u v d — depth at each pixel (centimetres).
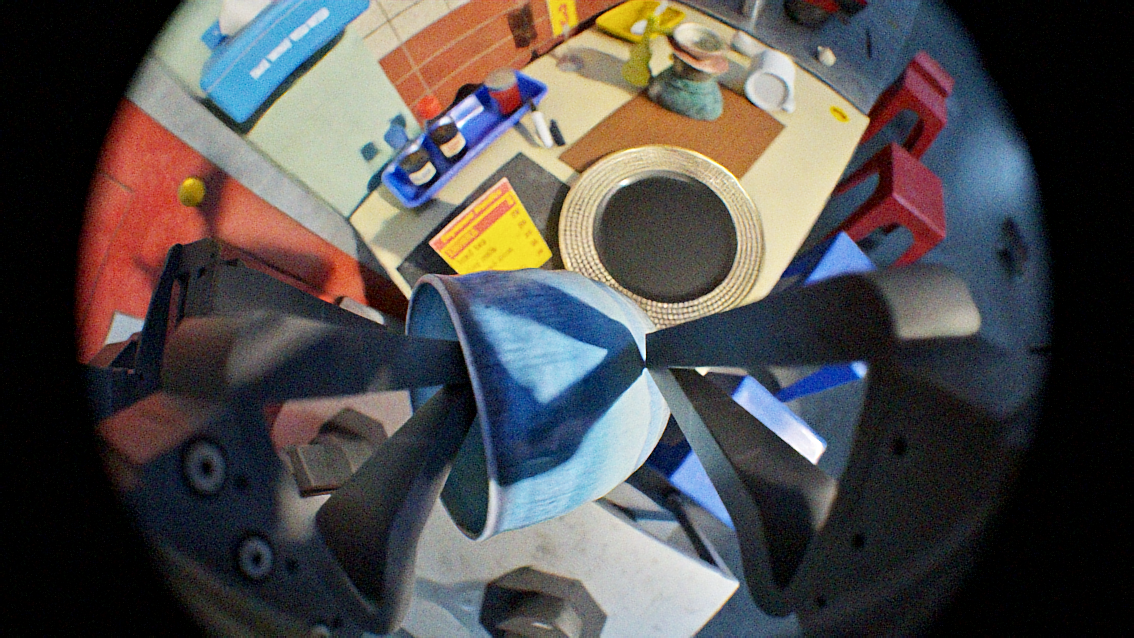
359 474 5.4
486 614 43.0
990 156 112.4
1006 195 103.8
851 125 49.0
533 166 52.4
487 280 9.7
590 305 10.1
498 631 36.1
